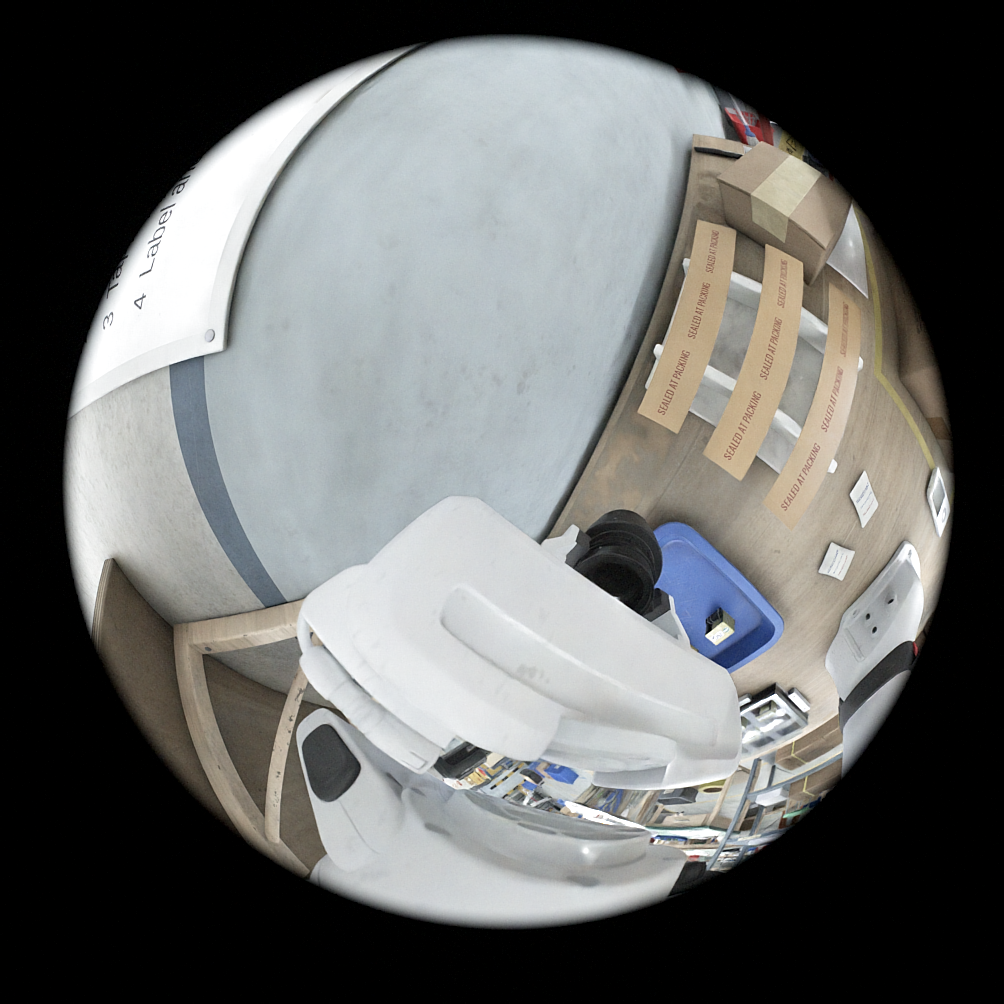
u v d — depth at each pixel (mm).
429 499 183
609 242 127
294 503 102
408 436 138
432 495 183
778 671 93
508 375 163
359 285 68
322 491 114
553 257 116
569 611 70
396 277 76
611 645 64
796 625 96
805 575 102
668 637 75
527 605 66
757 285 76
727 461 151
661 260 182
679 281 167
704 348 145
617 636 68
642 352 233
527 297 129
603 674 53
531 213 83
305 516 112
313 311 61
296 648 150
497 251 95
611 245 131
